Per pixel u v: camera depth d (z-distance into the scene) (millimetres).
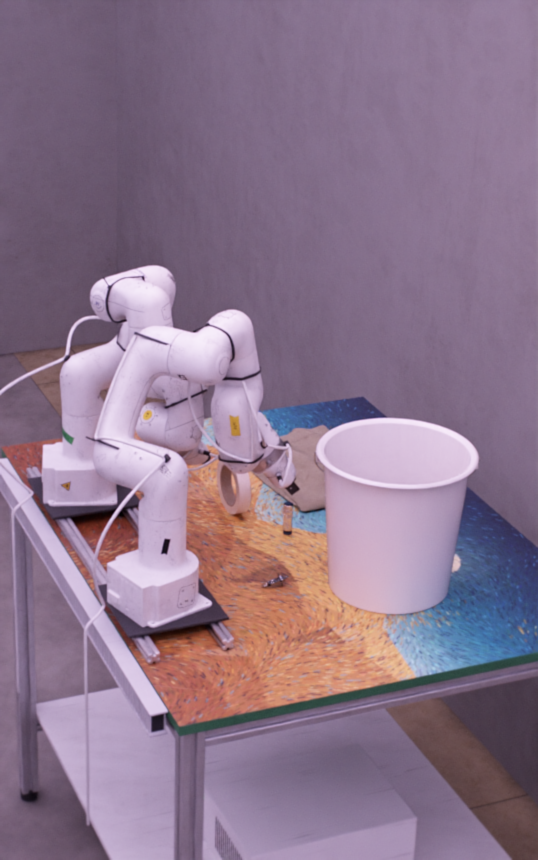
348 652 2828
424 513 2852
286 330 4892
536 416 3662
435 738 4118
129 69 5885
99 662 4387
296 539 3187
